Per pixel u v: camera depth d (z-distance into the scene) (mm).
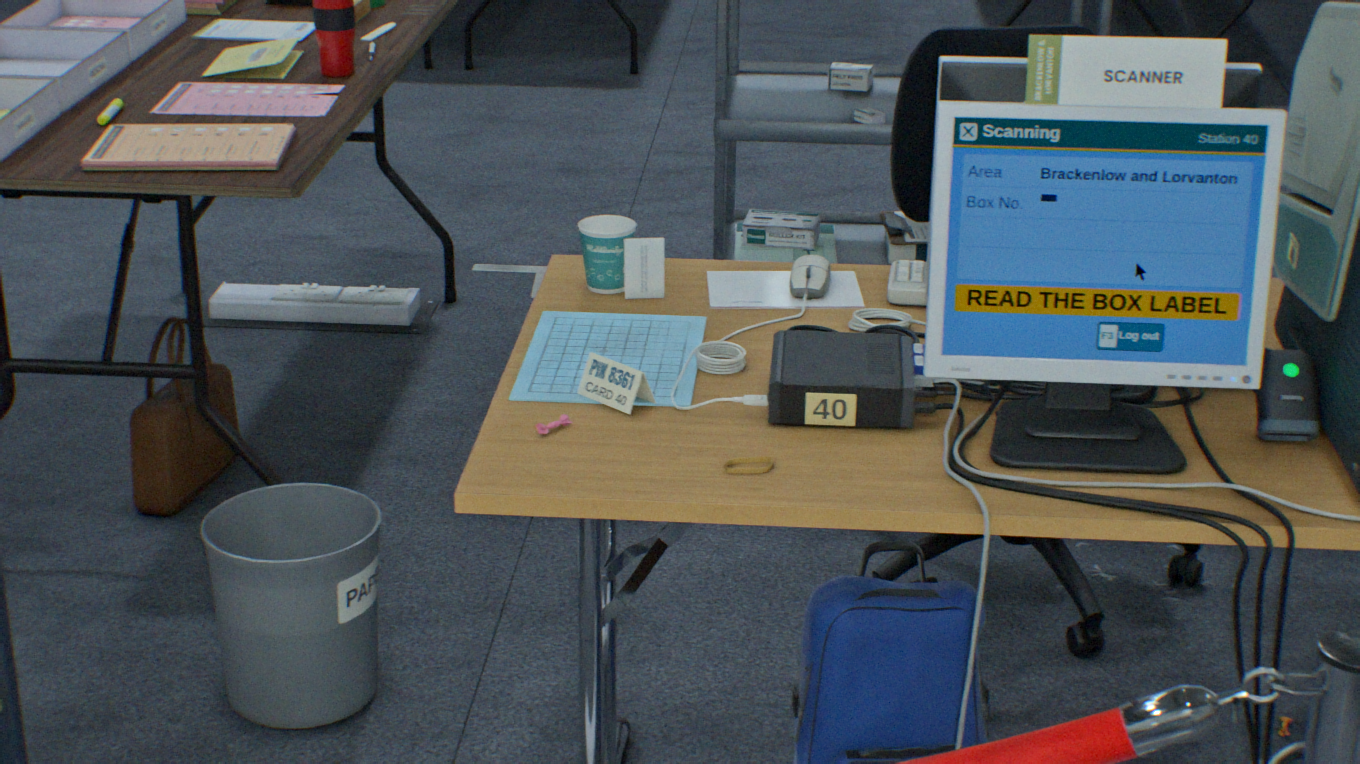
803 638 2816
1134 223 2292
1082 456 2343
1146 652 3402
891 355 2494
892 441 2403
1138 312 2319
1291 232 2543
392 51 3963
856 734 2796
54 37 3845
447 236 4823
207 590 3569
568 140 6160
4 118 3280
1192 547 3598
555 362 2611
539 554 3703
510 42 7298
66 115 3520
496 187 5723
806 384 2415
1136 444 2375
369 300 4743
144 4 4173
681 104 6549
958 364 2346
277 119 3511
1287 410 2383
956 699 2808
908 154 3562
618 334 2702
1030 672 3339
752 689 3283
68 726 3168
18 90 3517
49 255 5166
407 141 6135
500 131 6244
